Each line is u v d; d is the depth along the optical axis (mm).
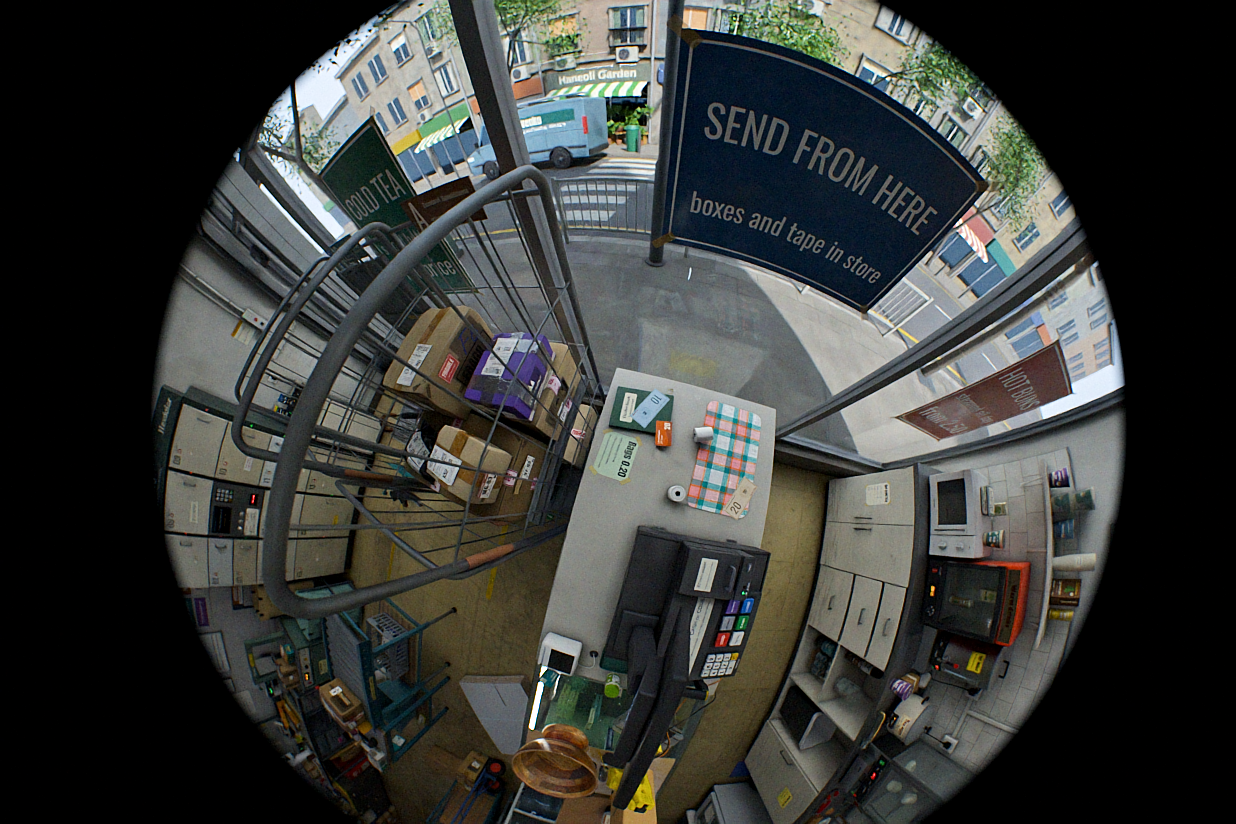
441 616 1028
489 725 756
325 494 959
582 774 256
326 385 88
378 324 751
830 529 1296
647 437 747
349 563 1125
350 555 1156
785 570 1356
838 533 1204
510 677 1014
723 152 223
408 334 462
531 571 1349
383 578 1173
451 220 147
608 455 726
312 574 680
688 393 799
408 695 527
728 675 396
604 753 354
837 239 285
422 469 501
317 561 764
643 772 112
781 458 1491
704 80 115
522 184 312
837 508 1296
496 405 497
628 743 161
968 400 388
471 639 1114
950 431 576
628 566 568
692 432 754
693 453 732
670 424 747
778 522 1478
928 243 173
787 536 1441
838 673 691
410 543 1323
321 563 800
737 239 383
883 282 306
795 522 1473
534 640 1170
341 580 1057
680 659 212
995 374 241
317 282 177
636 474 709
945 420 543
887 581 692
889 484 903
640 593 506
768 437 753
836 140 129
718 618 445
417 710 583
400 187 258
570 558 621
